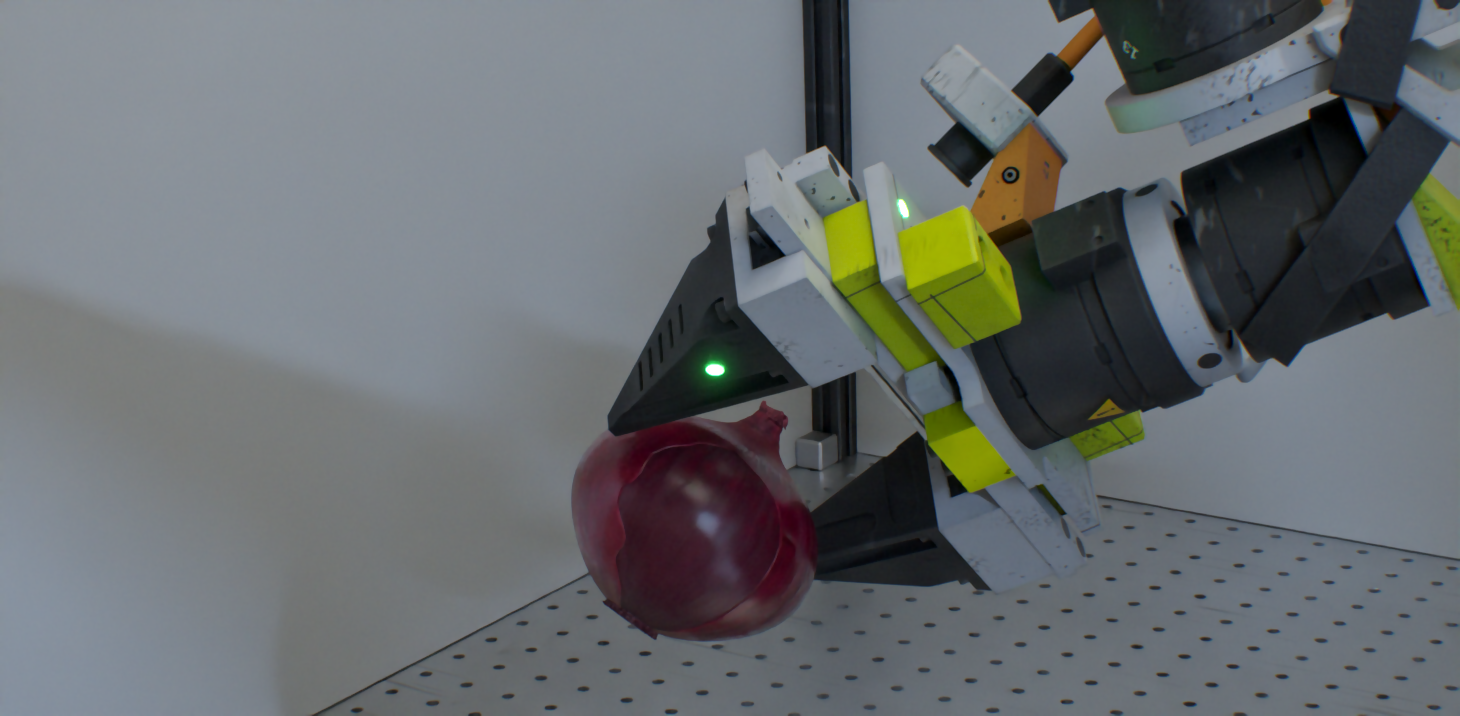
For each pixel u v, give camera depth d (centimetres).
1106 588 130.5
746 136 141.7
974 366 68.8
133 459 106.7
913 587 131.7
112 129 103.1
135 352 105.9
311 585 117.1
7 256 99.4
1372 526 134.5
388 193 117.8
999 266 66.8
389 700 120.0
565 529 132.9
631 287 134.7
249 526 113.2
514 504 129.0
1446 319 129.1
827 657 123.3
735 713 117.4
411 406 121.3
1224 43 64.8
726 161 140.4
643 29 132.4
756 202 64.9
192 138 106.9
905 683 119.9
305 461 115.6
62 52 100.2
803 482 148.1
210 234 108.6
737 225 67.6
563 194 128.7
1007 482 73.0
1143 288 67.2
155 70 104.6
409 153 118.6
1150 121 66.0
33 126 99.5
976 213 72.2
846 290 67.2
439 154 120.4
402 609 122.8
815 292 65.9
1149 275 67.3
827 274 66.9
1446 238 65.9
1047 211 73.3
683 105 136.3
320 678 118.5
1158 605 128.0
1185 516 140.3
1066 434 70.5
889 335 68.8
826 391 151.1
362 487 119.2
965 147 73.7
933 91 73.6
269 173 111.1
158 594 109.0
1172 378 68.1
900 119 145.1
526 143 125.7
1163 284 67.1
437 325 122.0
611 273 133.1
